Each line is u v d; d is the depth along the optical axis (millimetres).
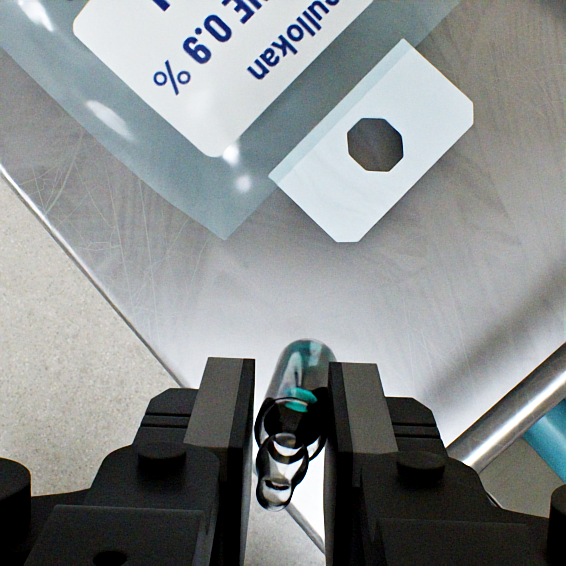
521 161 300
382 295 299
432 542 81
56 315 1243
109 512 85
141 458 105
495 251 298
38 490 1227
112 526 82
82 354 1237
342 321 300
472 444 255
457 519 97
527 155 300
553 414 361
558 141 299
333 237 284
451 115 284
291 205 304
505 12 304
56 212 309
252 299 302
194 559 79
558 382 255
